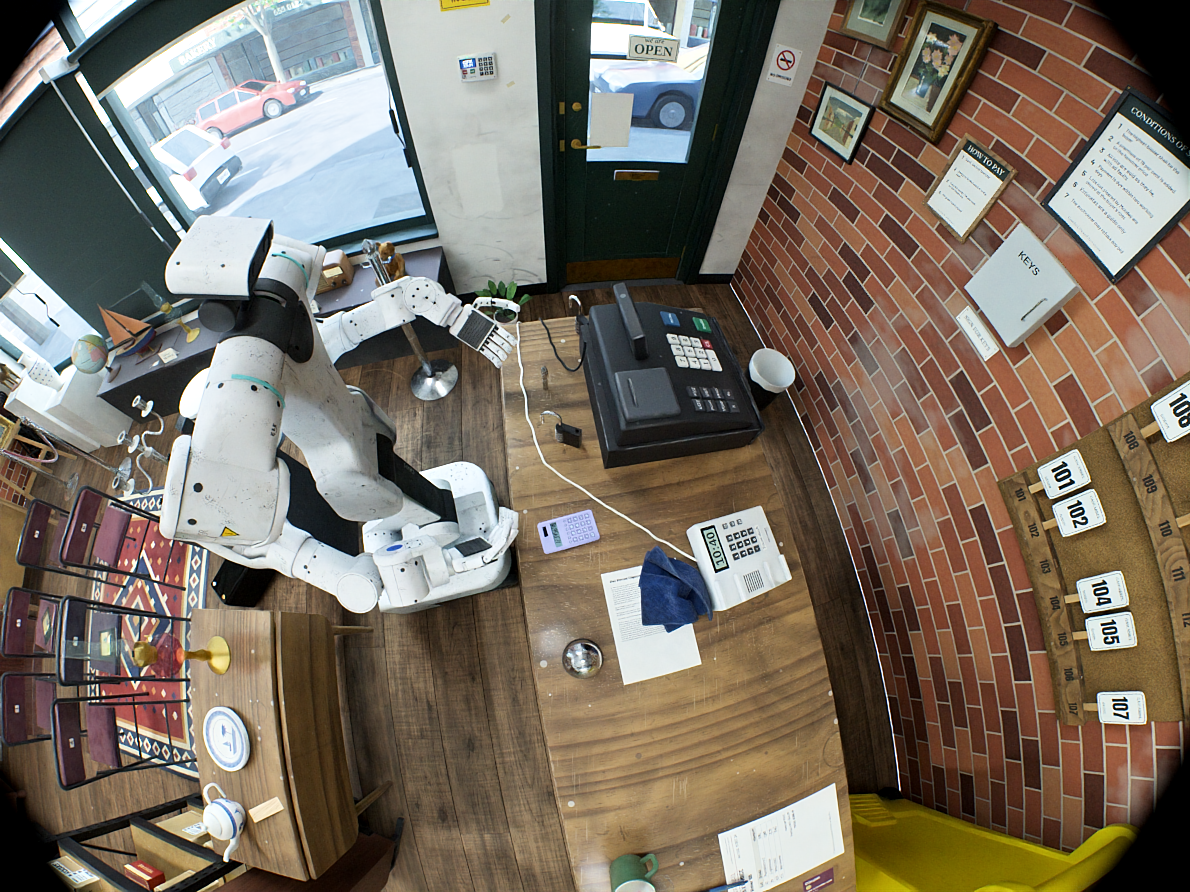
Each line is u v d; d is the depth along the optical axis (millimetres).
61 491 1508
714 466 861
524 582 733
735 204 1892
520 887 944
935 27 469
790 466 1875
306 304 444
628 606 717
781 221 1775
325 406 486
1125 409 371
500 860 1006
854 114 1010
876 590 1463
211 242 245
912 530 1247
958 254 837
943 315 973
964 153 655
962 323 897
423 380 1999
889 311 1231
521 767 1222
